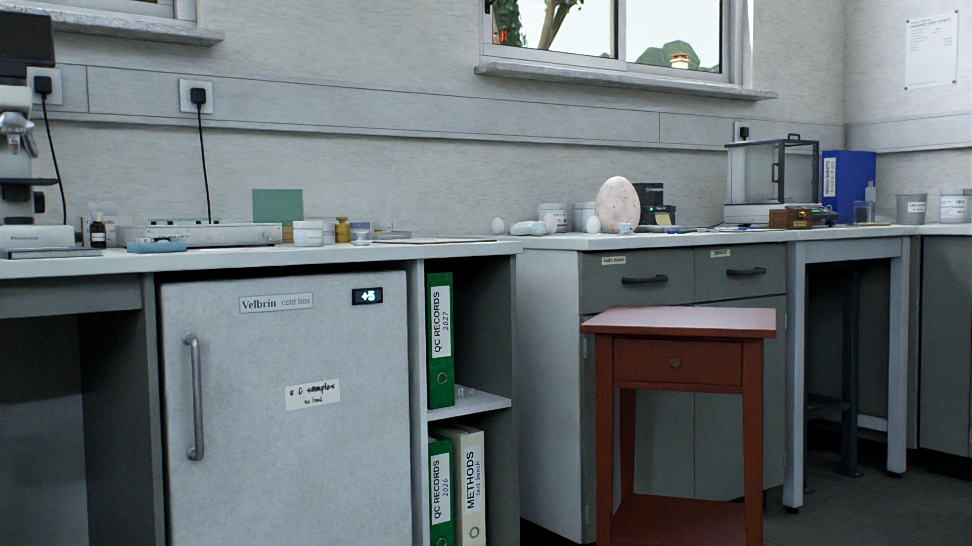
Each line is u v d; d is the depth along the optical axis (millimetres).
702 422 2467
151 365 1578
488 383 2143
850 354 3084
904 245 3006
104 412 1917
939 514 2713
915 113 3729
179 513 1621
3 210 1811
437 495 2014
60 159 2124
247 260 1640
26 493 2074
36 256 1462
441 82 2742
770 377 2637
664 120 3269
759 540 1694
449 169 2776
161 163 2261
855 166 3724
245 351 1678
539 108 2919
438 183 2755
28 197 1767
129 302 1569
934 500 2843
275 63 2424
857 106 3945
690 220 3448
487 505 2177
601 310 2220
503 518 2123
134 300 1574
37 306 1484
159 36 2170
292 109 2413
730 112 3553
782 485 3013
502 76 2863
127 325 1689
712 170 3508
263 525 1718
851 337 3077
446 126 2708
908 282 3034
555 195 3038
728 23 3631
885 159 3850
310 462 1769
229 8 2342
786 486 2734
